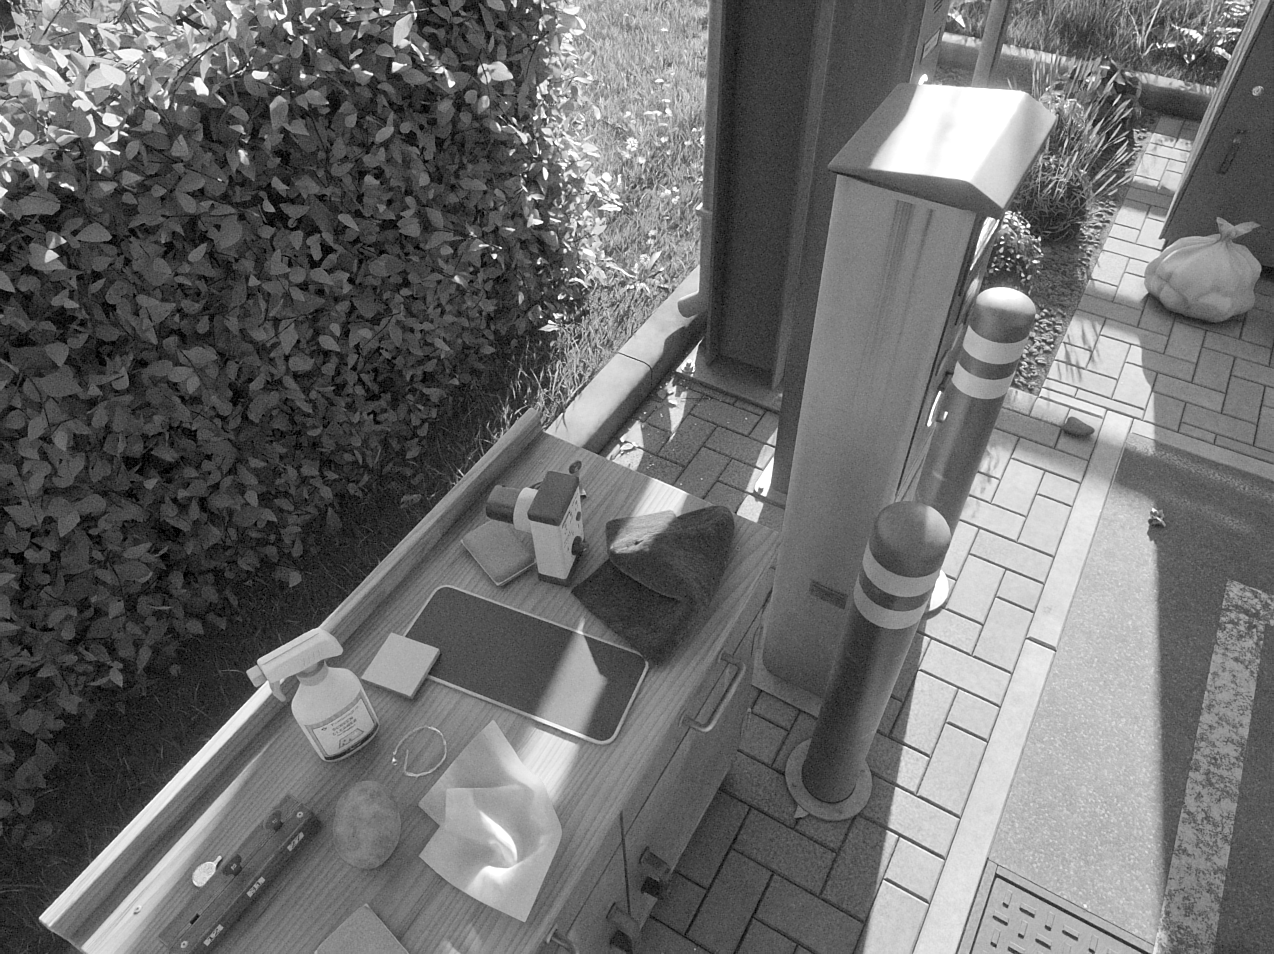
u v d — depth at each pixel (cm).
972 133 123.3
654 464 265.1
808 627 197.3
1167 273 298.3
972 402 181.9
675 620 124.2
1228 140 296.0
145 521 194.6
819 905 183.7
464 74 212.3
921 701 213.5
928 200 118.8
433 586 133.5
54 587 175.0
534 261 277.2
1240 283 295.0
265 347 204.8
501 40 227.8
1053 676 217.3
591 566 135.6
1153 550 242.0
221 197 188.2
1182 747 205.0
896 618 143.0
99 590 182.7
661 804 140.7
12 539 166.8
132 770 192.4
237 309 186.5
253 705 116.0
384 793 107.7
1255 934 179.0
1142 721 209.4
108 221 165.6
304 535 231.5
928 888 185.6
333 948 98.6
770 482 258.1
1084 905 182.6
